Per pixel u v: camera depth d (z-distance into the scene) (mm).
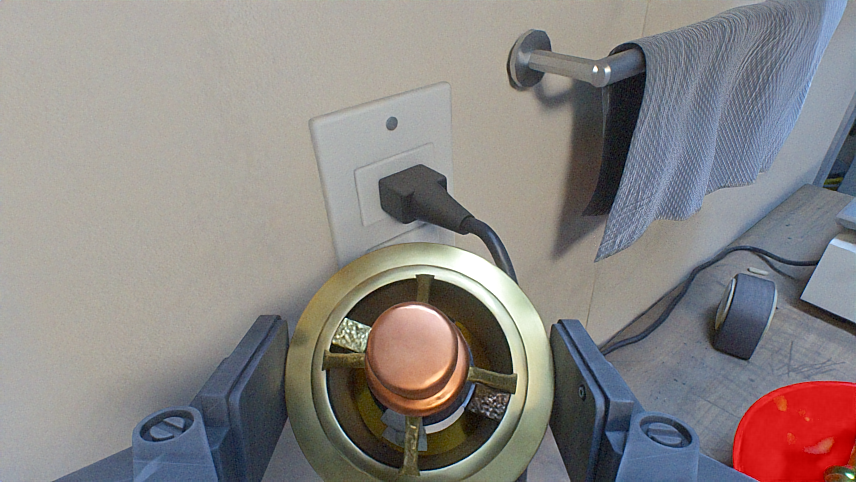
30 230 143
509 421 125
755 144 341
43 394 165
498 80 237
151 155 154
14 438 166
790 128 379
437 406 107
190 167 163
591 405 102
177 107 153
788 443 339
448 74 216
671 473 82
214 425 98
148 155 154
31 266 147
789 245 602
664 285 536
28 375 160
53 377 165
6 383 157
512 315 135
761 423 330
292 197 193
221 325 198
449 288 144
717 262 582
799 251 590
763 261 578
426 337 89
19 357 156
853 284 455
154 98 148
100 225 154
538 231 321
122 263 163
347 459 122
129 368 181
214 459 93
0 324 148
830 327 484
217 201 174
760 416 330
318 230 208
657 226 448
